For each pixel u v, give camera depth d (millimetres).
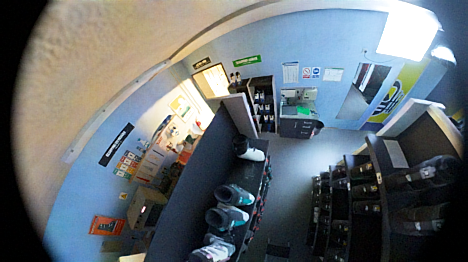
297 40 1028
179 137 2183
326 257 363
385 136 327
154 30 237
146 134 1465
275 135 2620
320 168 1645
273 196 1690
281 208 1483
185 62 1952
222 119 745
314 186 1370
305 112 1683
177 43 601
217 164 713
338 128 1946
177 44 627
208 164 620
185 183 447
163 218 302
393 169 207
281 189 1722
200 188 547
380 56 502
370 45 514
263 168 802
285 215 1371
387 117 1119
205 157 593
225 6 328
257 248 1109
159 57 646
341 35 675
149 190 1316
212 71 3049
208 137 613
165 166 1826
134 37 186
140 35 202
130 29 139
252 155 818
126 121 1119
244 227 535
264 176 1067
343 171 698
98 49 96
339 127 1908
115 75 295
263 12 624
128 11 82
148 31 215
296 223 1202
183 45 747
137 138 1307
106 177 764
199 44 1249
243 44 1359
